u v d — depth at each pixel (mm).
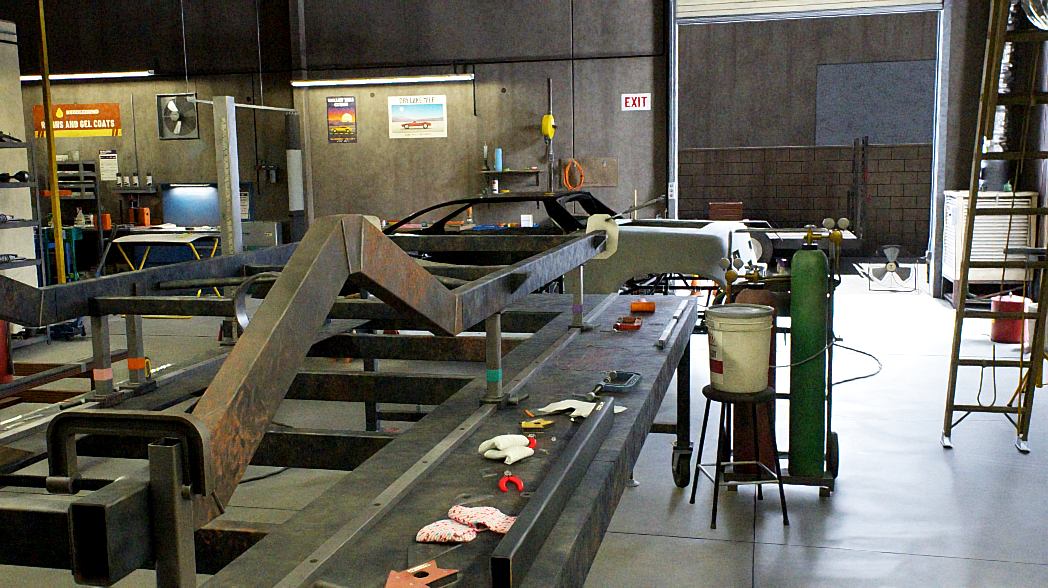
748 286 5072
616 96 12505
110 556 1195
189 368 3534
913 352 8621
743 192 16962
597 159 12645
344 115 13387
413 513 2078
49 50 14308
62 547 1215
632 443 2741
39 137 14528
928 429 6218
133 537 1238
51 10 14218
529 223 12546
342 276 1833
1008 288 11726
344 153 13458
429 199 13258
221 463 1434
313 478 5466
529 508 1872
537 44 12656
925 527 4597
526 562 1748
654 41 12311
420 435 2673
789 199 16801
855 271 14645
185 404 7230
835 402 6930
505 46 12755
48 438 1309
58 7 14186
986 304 11252
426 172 13220
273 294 1656
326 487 5310
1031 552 4299
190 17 13732
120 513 1212
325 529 1997
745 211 16995
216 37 13679
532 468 2367
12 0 14343
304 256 1735
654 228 7695
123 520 1218
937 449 5797
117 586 4120
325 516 2071
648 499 5027
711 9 12039
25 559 1230
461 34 12870
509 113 12854
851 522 4671
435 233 9557
